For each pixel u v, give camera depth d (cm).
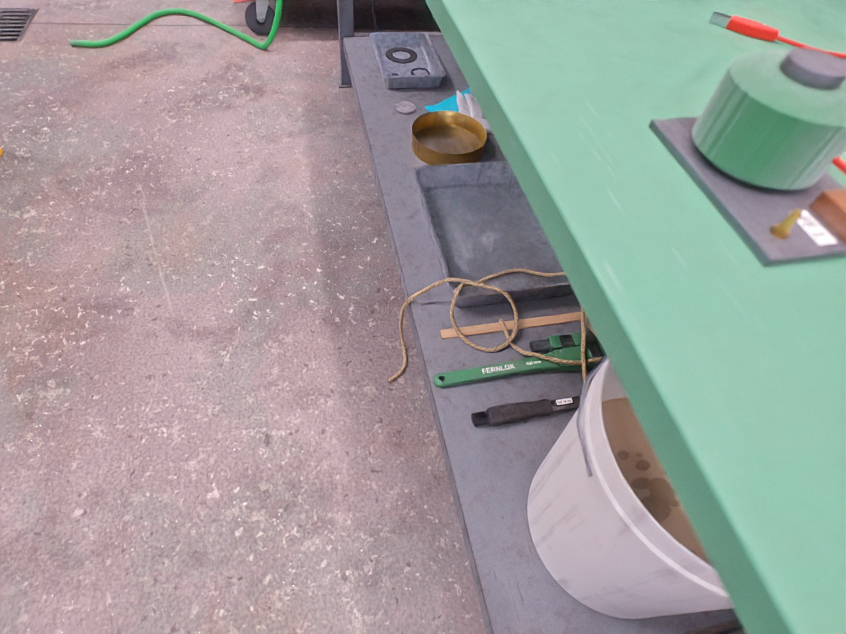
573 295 106.1
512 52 37.8
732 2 48.4
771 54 27.8
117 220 132.4
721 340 22.3
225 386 105.7
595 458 51.0
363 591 84.7
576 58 38.1
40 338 108.8
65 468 92.7
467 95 150.1
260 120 165.8
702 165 29.7
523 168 30.8
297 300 121.3
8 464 92.2
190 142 155.4
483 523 76.0
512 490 79.5
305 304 120.8
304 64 190.8
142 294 118.4
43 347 107.6
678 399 20.2
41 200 134.5
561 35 40.4
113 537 86.3
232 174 147.8
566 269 27.0
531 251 112.9
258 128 162.9
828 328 23.3
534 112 32.7
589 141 31.2
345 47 164.6
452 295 99.6
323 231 136.5
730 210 27.2
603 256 25.0
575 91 35.0
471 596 85.6
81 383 103.3
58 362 105.7
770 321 23.3
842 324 23.6
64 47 183.3
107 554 84.7
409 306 101.8
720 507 17.8
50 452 94.2
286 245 132.1
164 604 81.0
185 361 108.5
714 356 21.7
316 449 99.2
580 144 30.9
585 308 25.6
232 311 117.7
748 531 17.2
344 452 99.3
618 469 46.4
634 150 31.1
